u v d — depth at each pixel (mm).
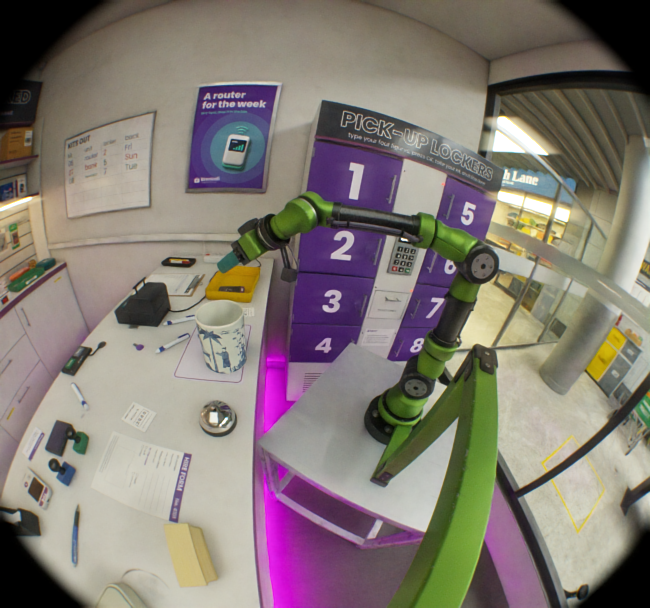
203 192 1014
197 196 1017
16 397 394
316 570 603
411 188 817
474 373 190
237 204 1093
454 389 237
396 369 846
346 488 443
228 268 433
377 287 1053
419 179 797
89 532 105
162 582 106
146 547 149
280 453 501
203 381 501
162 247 1120
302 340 1155
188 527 180
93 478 198
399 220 330
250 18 456
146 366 484
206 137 844
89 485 182
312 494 983
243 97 762
